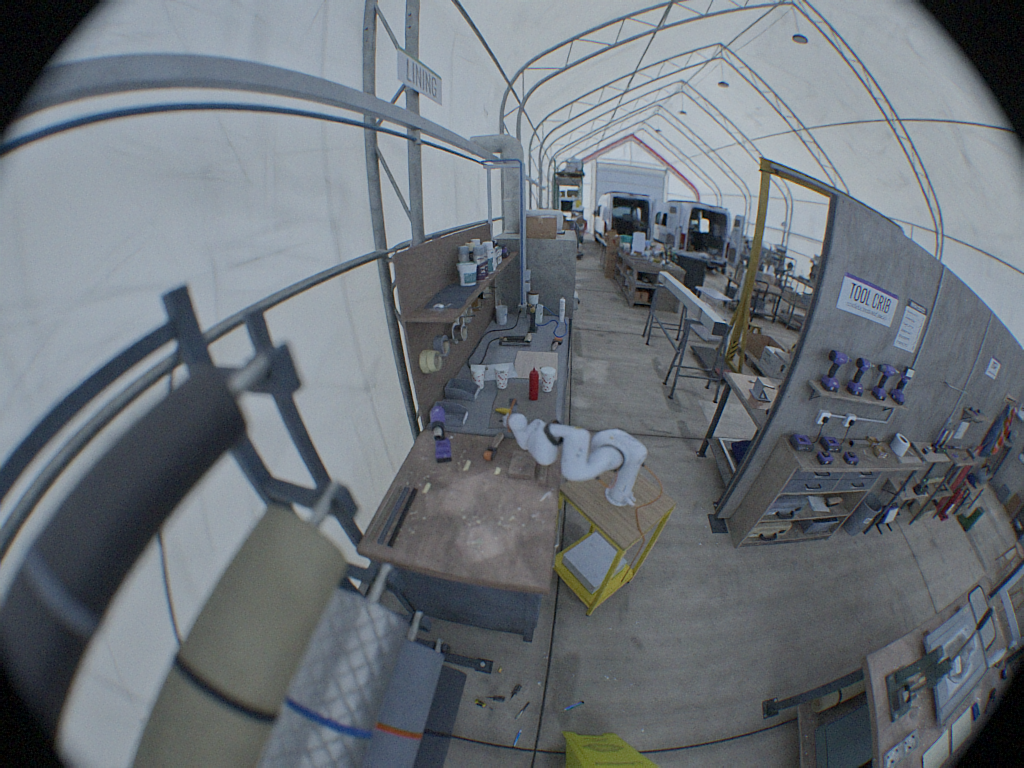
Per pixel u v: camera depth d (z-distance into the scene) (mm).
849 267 932
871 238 797
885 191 3199
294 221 1008
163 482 194
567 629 1567
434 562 1060
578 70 4040
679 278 5661
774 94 4001
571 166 12715
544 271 2909
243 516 906
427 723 845
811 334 1188
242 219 758
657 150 15687
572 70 3961
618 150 16630
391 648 589
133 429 180
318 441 1374
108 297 357
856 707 481
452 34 1613
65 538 73
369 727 431
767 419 1580
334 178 1157
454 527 1190
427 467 1458
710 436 2550
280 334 1074
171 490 203
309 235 1115
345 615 580
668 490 2392
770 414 1551
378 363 1861
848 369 1211
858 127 2488
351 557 1630
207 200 591
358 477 1724
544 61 3271
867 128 2249
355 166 1272
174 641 471
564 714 1149
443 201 2452
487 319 2839
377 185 1410
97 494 121
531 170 7606
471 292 1613
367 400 1781
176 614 519
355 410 1668
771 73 3382
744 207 11914
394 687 705
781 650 1162
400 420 2217
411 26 832
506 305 3172
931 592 807
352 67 932
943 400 993
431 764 714
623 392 3591
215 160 554
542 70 3578
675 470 2566
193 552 656
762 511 1631
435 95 1224
